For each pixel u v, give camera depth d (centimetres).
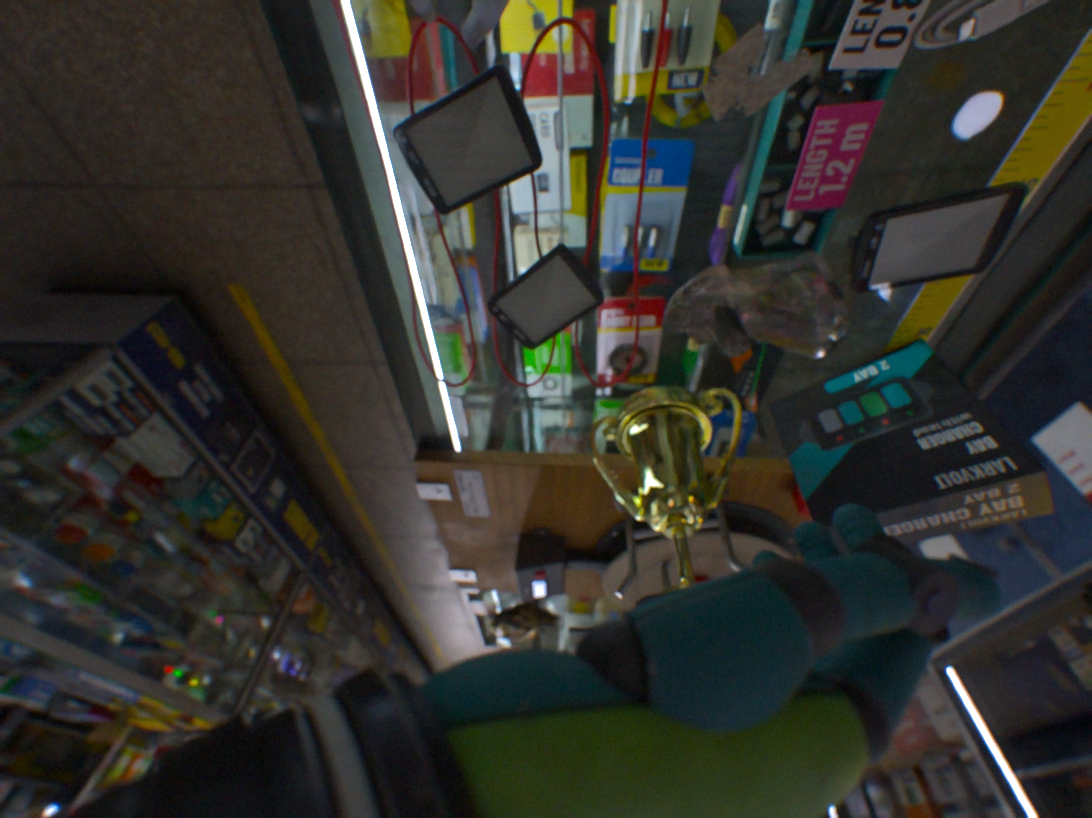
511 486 49.2
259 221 130.5
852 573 10.9
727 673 8.9
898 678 11.3
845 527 16.4
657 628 9.5
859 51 23.8
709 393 40.1
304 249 135.5
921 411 31.8
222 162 120.1
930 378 32.7
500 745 7.8
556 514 52.3
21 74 110.9
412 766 7.1
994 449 27.8
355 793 6.7
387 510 232.5
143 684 136.2
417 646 373.4
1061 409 123.8
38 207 133.1
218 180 123.4
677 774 8.2
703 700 8.7
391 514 234.9
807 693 9.8
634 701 8.7
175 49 104.5
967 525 29.9
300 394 178.4
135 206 130.3
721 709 8.7
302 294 146.5
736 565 39.7
